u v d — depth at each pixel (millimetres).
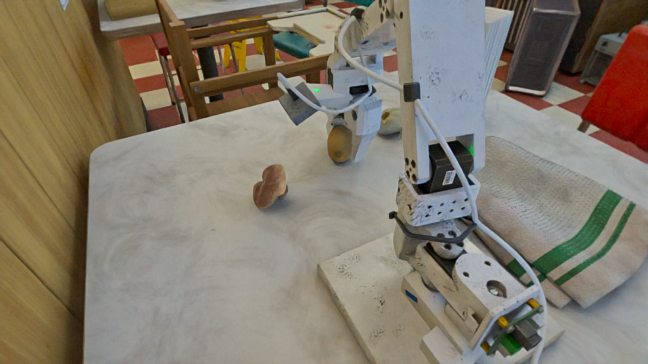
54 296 311
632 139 711
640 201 407
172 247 375
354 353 283
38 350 260
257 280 340
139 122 1585
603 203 367
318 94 373
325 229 389
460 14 213
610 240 336
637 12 2302
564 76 2435
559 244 326
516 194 392
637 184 430
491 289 232
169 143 535
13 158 322
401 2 213
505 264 341
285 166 481
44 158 393
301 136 539
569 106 2102
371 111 395
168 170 482
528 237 334
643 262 341
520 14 2601
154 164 494
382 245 351
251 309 316
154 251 372
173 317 312
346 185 446
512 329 206
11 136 332
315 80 892
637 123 695
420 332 281
